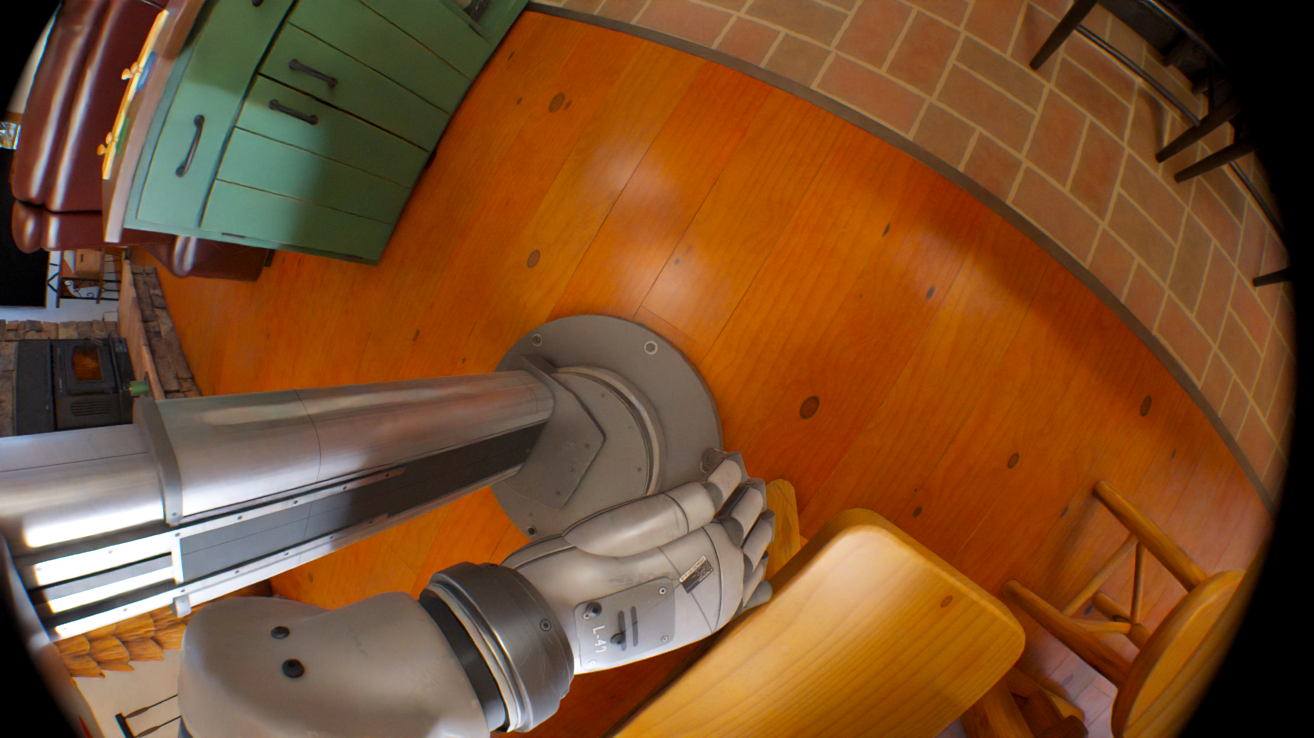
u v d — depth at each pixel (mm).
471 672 106
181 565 226
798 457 794
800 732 363
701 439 808
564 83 937
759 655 381
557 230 947
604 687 942
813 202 771
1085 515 580
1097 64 509
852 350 757
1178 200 462
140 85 364
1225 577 183
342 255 944
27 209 392
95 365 1566
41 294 1545
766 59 784
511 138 985
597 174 913
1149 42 421
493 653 110
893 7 679
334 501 383
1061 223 596
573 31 927
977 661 303
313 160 720
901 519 726
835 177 755
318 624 96
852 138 738
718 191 831
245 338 1460
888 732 330
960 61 642
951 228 683
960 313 685
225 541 266
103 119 491
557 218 946
